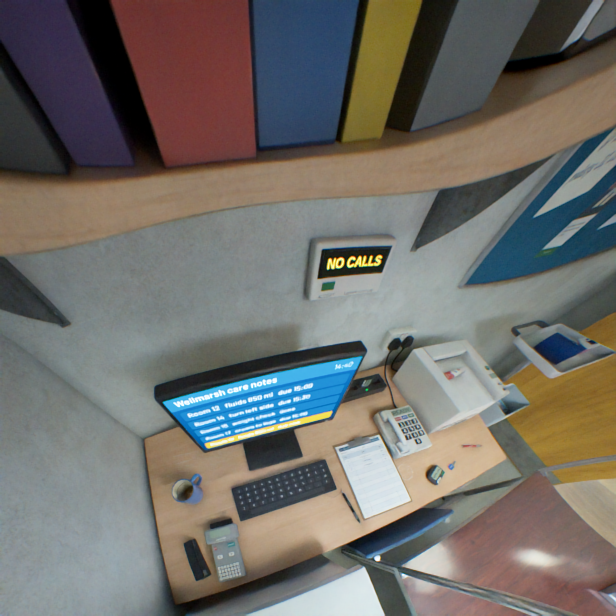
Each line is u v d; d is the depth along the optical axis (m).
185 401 0.406
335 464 0.745
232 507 0.695
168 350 0.510
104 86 0.096
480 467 0.735
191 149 0.102
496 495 1.417
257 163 0.110
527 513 0.694
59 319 0.322
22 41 0.086
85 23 0.101
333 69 0.108
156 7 0.082
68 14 0.085
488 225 0.430
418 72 0.124
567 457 1.145
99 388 0.519
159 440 0.784
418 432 0.748
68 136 0.098
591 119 0.159
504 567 0.626
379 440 0.773
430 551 0.663
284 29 0.097
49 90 0.091
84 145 0.100
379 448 0.762
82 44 0.087
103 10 0.160
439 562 0.648
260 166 0.111
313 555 0.640
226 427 0.552
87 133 0.098
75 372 0.442
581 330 1.011
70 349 0.388
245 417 0.533
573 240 0.563
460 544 0.666
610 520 1.319
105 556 0.423
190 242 0.311
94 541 0.408
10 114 0.087
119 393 0.567
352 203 0.322
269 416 0.563
